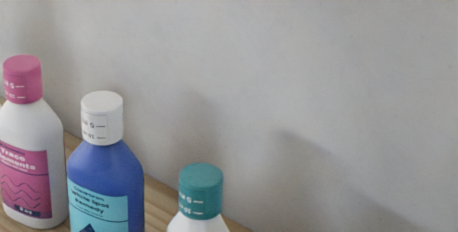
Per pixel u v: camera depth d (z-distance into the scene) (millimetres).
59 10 857
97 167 689
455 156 605
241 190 774
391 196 658
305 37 654
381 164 652
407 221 657
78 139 920
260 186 755
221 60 726
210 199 641
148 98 814
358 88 639
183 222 663
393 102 622
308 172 708
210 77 744
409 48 595
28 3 889
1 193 811
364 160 662
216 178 641
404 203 652
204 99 760
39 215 789
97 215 710
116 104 670
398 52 603
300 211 733
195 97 767
